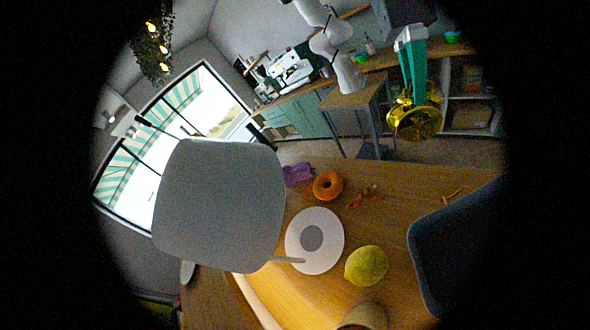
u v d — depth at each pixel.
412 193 0.252
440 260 0.140
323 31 0.476
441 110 0.816
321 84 1.203
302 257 0.298
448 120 0.853
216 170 0.099
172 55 1.365
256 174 0.120
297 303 0.234
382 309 0.142
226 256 0.093
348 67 0.600
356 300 0.184
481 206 0.096
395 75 1.146
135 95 1.097
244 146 0.143
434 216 0.119
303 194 0.456
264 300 0.272
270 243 0.110
